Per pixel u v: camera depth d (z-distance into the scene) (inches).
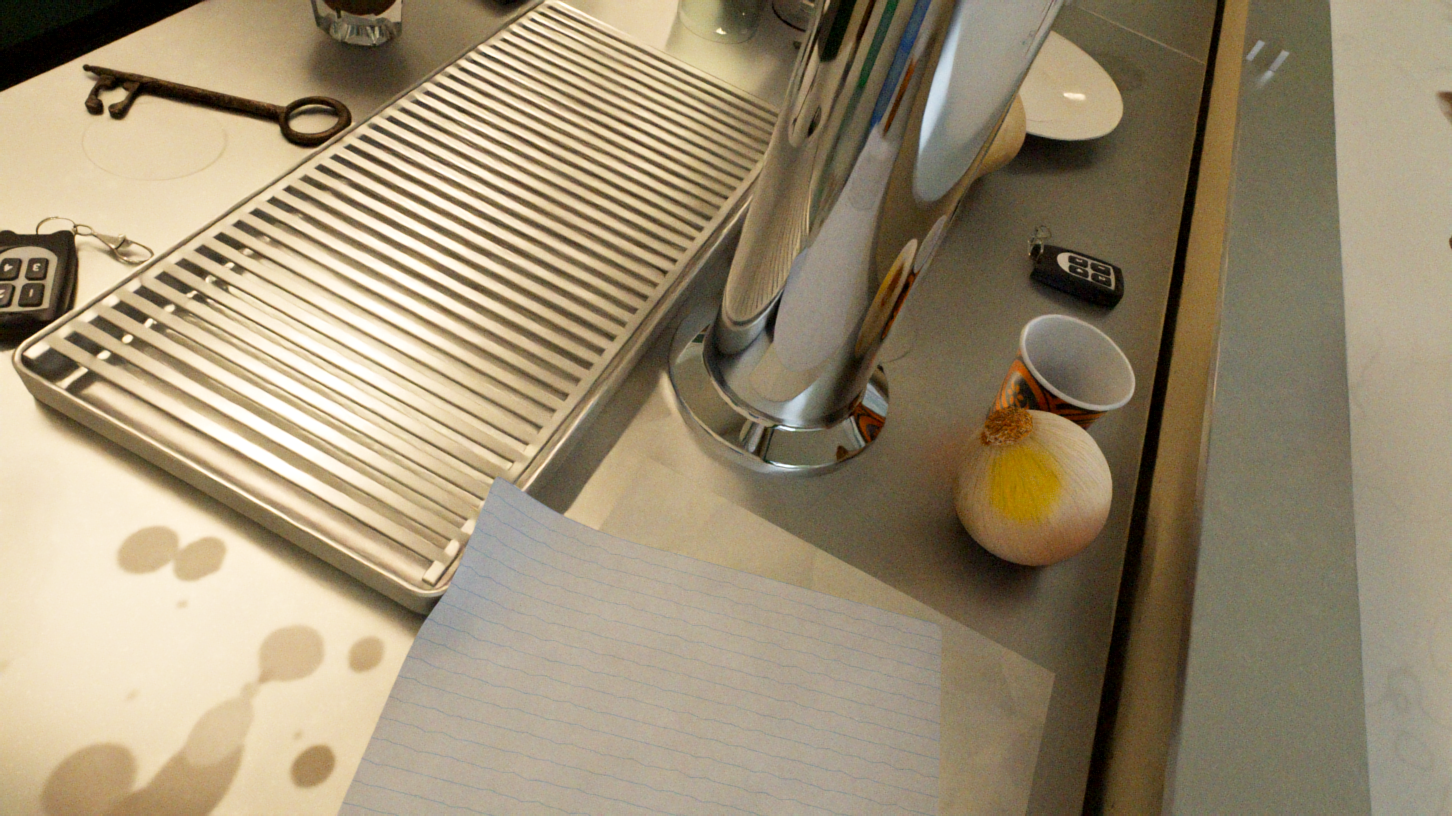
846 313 15.09
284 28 22.31
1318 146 26.16
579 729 13.60
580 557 15.28
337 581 14.15
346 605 13.96
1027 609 16.89
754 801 13.55
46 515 13.73
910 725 14.88
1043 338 18.99
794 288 14.96
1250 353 19.26
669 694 14.26
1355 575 15.97
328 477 15.03
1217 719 13.47
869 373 17.14
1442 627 16.39
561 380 16.43
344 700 13.10
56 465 14.24
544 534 15.12
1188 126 30.45
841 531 16.99
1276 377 18.96
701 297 19.94
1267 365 19.14
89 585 13.26
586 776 13.19
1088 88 29.28
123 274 16.74
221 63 20.97
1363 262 23.72
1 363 15.09
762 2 28.79
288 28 22.34
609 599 15.00
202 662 12.97
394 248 18.50
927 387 19.87
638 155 21.11
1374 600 16.40
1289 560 15.81
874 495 17.70
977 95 12.09
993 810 14.35
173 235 17.57
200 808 11.88
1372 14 35.58
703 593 15.48
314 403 14.93
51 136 18.38
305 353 16.43
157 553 13.76
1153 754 15.24
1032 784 14.79
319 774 12.44
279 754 12.48
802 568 16.28
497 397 15.87
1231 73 33.43
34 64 69.91
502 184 19.28
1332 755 13.56
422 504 15.14
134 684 12.59
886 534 17.19
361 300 16.48
